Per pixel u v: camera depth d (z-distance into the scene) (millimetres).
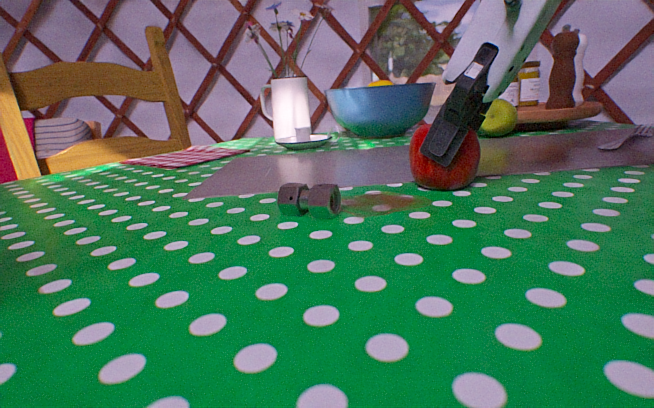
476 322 175
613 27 1518
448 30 1799
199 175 568
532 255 237
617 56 1491
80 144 989
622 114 1535
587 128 766
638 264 217
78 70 994
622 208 307
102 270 259
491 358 152
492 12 301
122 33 2208
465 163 374
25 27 2101
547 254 237
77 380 155
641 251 232
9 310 215
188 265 258
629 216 289
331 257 255
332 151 693
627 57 1474
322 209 324
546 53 1664
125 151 1075
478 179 430
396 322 179
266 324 185
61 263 276
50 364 166
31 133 1374
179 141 1168
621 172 416
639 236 253
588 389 134
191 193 451
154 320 195
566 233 266
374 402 134
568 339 160
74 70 986
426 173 384
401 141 773
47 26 2163
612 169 432
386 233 290
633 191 348
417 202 360
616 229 267
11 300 226
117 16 2180
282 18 2105
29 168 880
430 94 810
